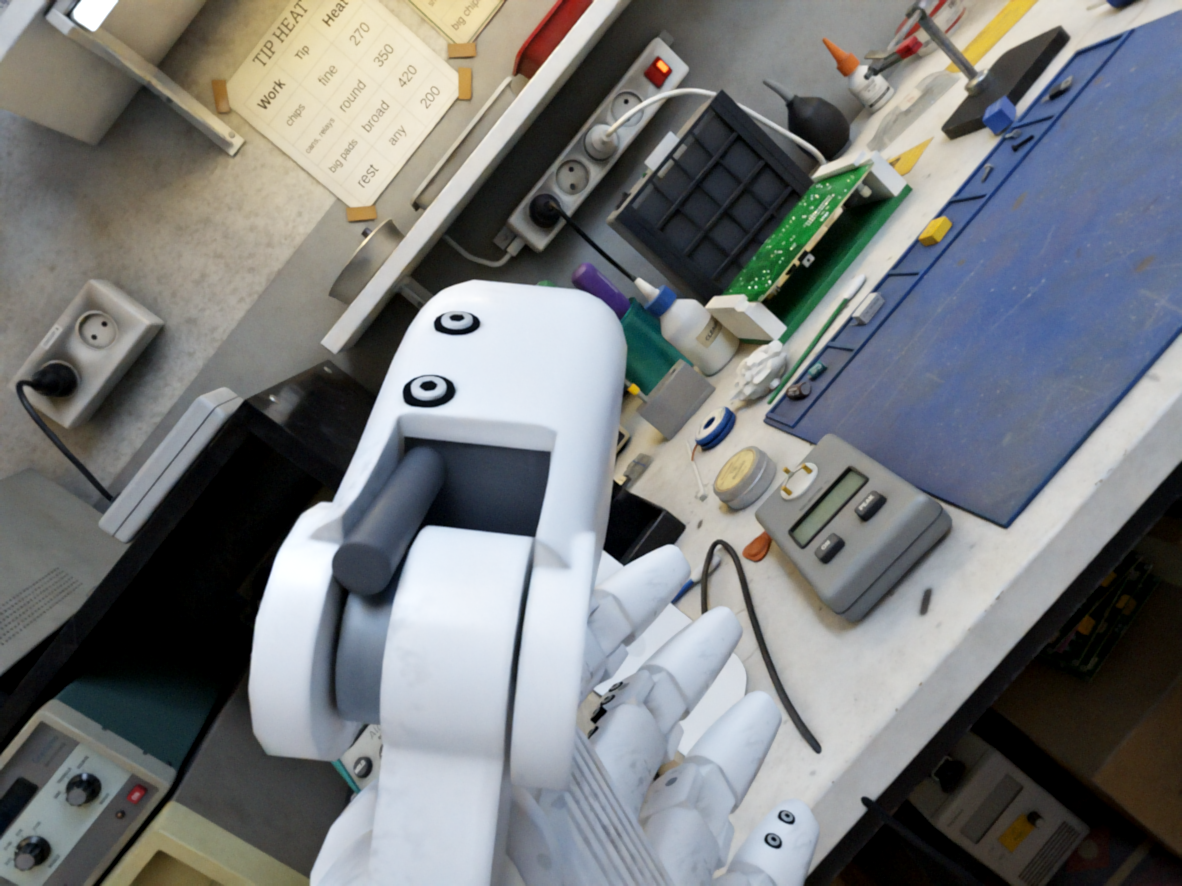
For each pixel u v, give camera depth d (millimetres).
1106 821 947
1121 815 933
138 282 883
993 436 364
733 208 791
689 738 352
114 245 873
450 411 50
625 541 627
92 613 594
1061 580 308
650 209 782
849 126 882
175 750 630
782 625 404
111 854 580
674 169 776
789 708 348
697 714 363
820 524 391
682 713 158
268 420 579
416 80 881
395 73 876
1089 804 975
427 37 876
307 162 882
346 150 885
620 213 773
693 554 539
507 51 890
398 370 56
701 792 149
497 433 50
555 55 777
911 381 452
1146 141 420
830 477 409
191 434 579
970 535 338
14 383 841
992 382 391
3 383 884
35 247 862
